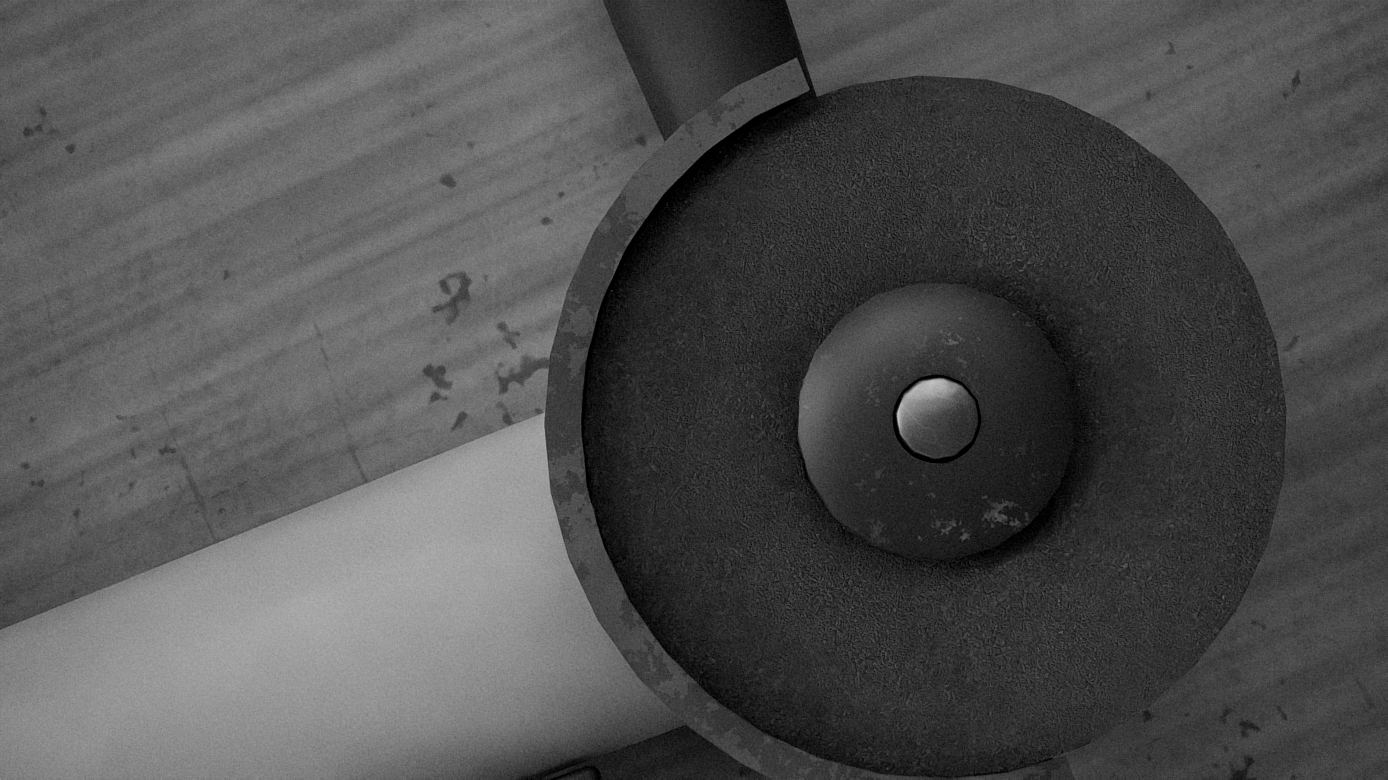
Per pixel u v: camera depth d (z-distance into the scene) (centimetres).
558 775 62.4
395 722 56.7
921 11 64.1
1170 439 53.7
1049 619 53.4
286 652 56.7
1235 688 62.7
